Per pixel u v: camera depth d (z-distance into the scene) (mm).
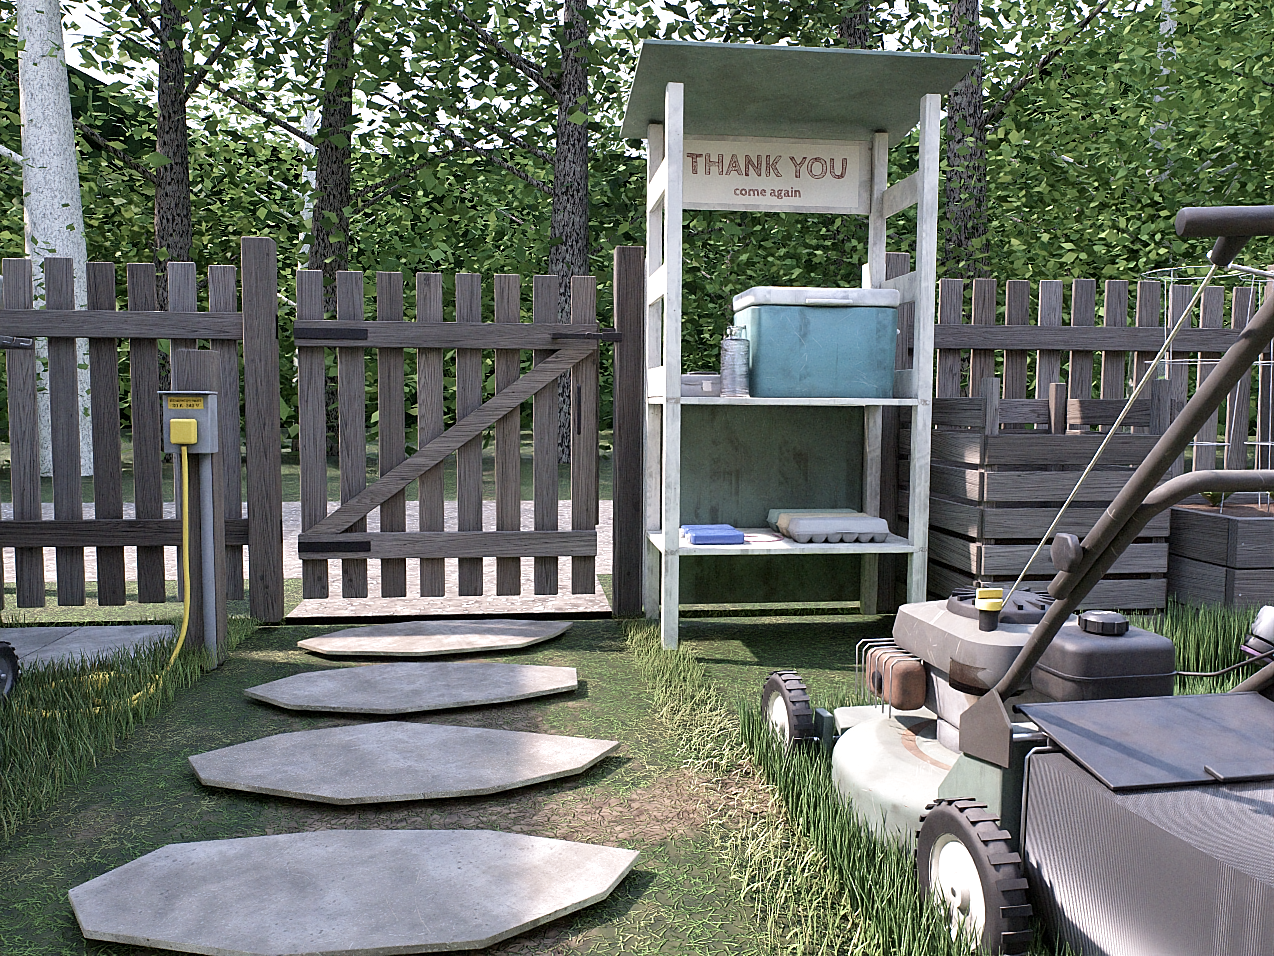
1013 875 1152
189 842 1681
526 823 1765
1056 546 1014
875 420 3337
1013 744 1257
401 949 1306
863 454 3390
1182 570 2900
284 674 2719
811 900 1497
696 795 1896
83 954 1339
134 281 3166
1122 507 949
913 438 2951
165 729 2258
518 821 1773
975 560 2811
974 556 2816
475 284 3290
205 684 2618
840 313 2953
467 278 3285
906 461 3314
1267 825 1002
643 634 3216
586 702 2481
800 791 1816
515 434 3343
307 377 3250
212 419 2666
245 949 1293
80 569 3215
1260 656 1333
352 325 3217
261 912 1387
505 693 2438
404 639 2986
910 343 3438
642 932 1404
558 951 1354
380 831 1650
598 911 1461
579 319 3338
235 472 3247
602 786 1938
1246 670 2505
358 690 2456
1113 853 1067
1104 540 983
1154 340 3542
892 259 3357
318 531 3257
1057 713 1250
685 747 2044
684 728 2287
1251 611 2487
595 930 1408
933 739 1645
